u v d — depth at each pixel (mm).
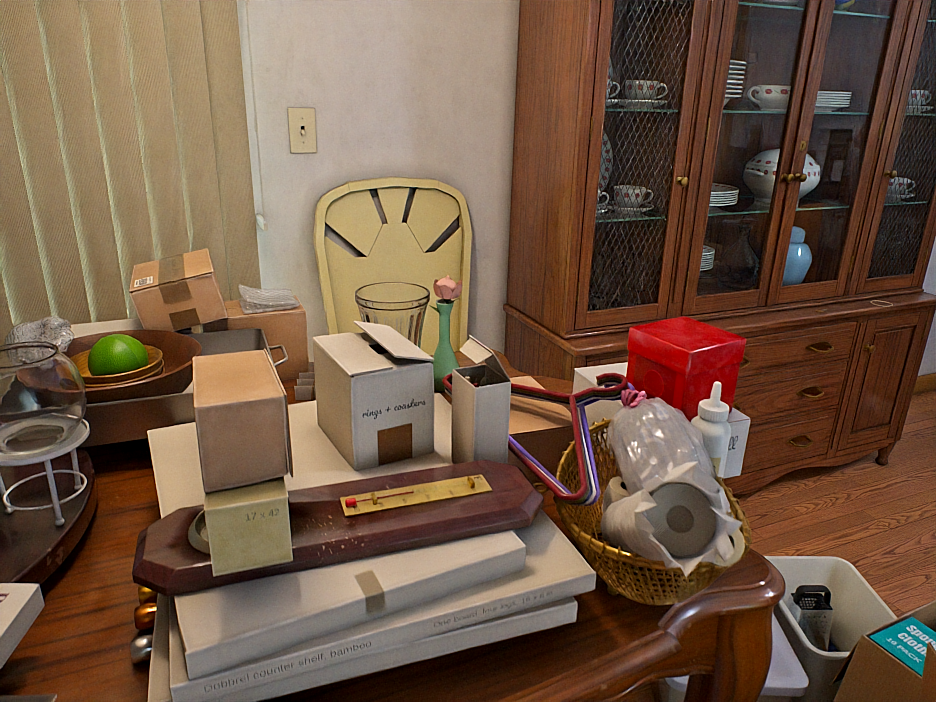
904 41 2049
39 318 1621
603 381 1060
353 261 1944
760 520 2300
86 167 1559
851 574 1708
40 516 879
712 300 2092
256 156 1794
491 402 870
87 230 1604
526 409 1110
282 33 1723
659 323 1117
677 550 599
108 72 1516
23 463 806
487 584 721
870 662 1243
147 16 1510
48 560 814
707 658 905
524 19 1908
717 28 1775
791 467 2415
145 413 1057
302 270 1942
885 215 2288
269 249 1886
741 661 895
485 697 698
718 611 846
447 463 895
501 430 892
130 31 1513
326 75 1797
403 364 864
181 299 1278
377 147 1911
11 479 959
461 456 921
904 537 2230
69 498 865
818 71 1962
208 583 658
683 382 1018
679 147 1858
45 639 757
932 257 3049
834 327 2257
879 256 2341
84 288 1639
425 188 1977
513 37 1962
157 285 1256
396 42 1839
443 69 1913
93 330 1315
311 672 645
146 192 1623
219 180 1687
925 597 1962
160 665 641
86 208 1587
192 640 601
